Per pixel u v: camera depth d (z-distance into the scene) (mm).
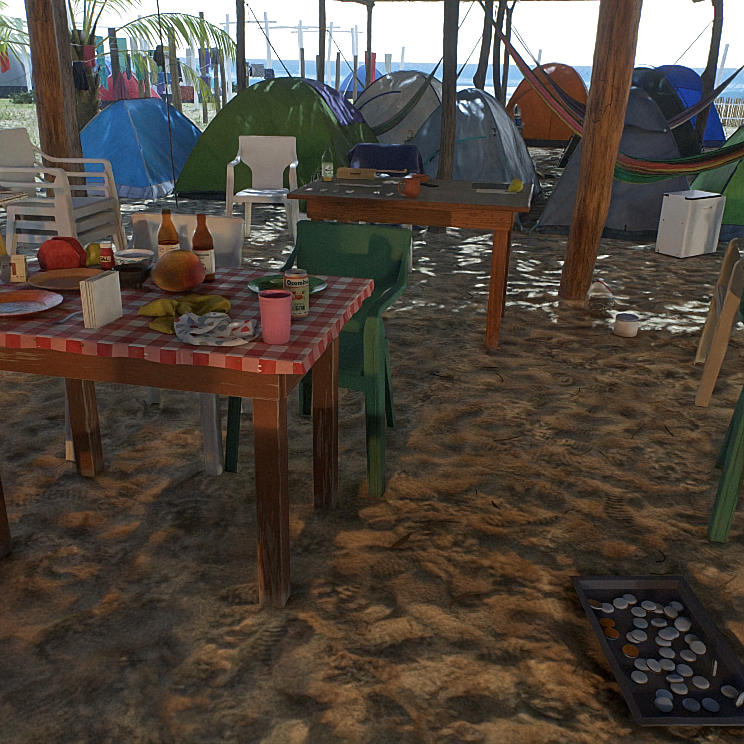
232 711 1776
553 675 1902
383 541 2420
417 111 11181
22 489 2667
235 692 1827
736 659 1924
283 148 6248
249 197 5870
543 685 1874
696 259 6044
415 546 2399
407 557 2342
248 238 6454
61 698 1804
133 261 2354
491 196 3973
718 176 7386
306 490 2688
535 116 14115
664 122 6752
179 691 1827
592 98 4442
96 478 2746
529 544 2422
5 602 2116
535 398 3472
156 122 8761
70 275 2373
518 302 4869
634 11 4210
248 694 1823
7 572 2241
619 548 2403
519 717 1776
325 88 8527
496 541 2430
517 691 1853
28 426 3121
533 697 1839
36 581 2201
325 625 2048
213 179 8106
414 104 9875
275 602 2103
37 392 3434
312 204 3992
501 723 1758
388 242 2918
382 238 2924
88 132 8402
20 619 2053
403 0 16387
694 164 6112
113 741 1697
